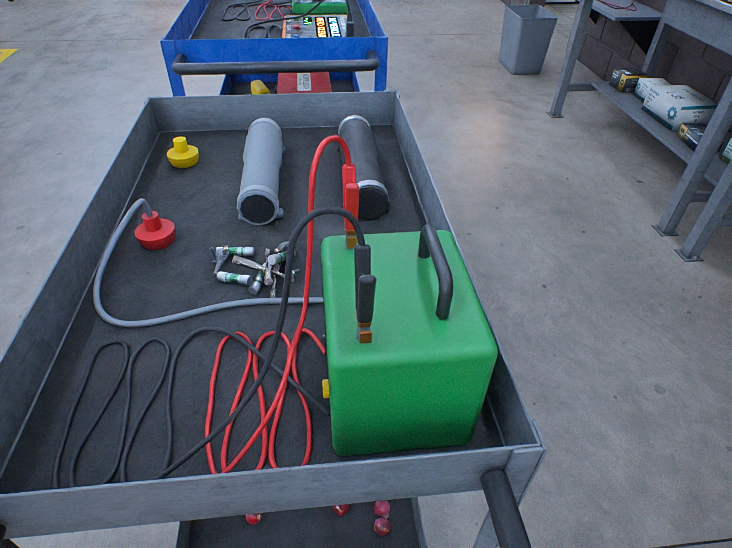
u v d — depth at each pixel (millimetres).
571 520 1202
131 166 842
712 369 1558
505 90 3310
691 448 1351
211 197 824
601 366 1560
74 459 469
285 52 1151
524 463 424
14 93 3142
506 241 2046
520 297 1793
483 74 3535
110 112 2947
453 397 426
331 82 2065
